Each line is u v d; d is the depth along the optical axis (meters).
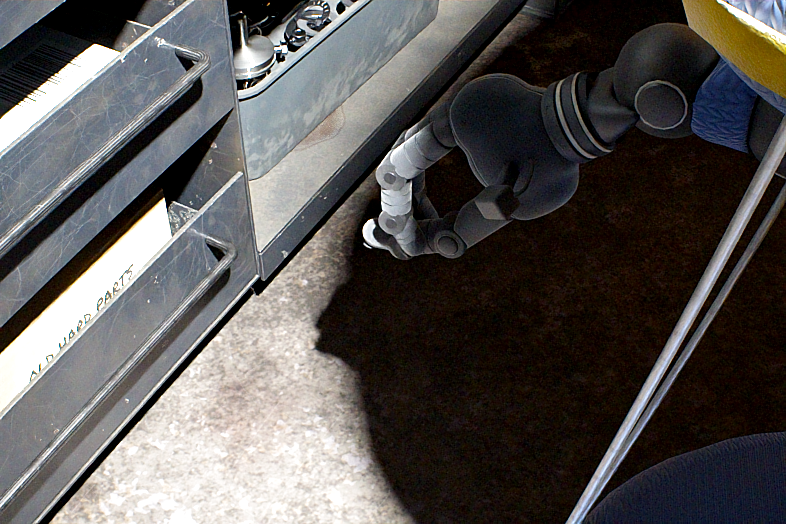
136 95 1.004
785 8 0.366
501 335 1.339
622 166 1.550
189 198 1.287
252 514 1.170
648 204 1.495
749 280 1.395
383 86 1.504
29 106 1.020
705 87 0.753
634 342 1.328
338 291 1.393
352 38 1.417
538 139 0.826
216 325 1.356
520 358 1.314
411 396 1.278
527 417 1.254
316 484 1.196
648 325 1.346
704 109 0.758
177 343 1.201
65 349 1.034
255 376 1.301
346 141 1.424
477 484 1.193
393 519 1.164
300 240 1.364
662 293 1.382
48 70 1.060
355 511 1.172
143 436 1.241
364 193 1.517
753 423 1.239
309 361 1.316
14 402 0.990
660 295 1.380
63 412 1.059
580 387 1.282
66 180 0.900
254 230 1.266
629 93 0.775
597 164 1.553
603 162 1.556
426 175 1.541
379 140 1.461
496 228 0.905
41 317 1.074
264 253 1.299
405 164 0.878
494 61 1.725
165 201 1.283
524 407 1.264
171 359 1.201
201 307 1.220
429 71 1.526
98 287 1.145
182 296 1.181
